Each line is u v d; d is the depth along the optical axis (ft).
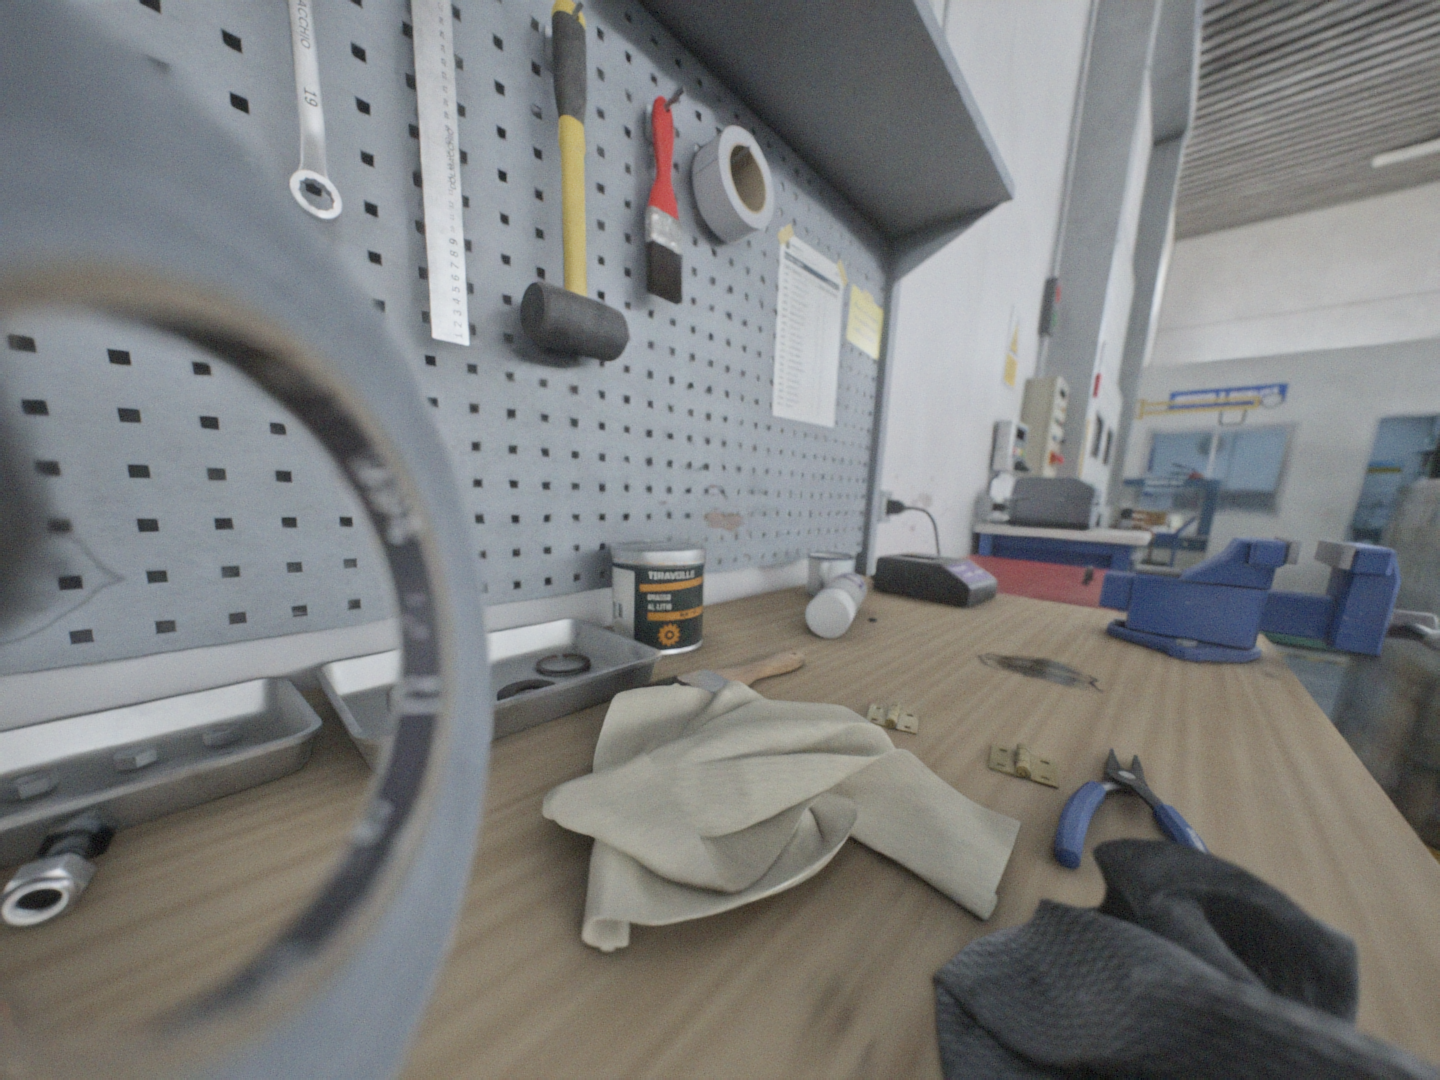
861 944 0.690
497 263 1.588
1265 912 0.564
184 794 0.892
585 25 1.544
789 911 0.740
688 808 0.862
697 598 1.896
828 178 2.802
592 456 1.951
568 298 1.550
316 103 1.135
